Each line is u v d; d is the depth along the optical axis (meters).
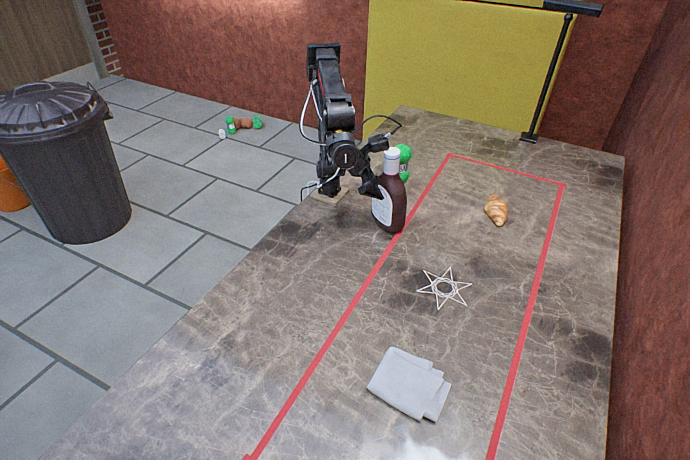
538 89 1.797
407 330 0.962
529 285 1.072
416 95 2.022
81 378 1.716
